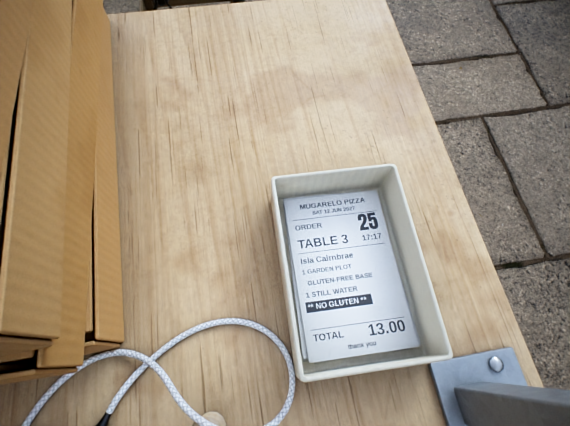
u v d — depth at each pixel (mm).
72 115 239
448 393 252
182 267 286
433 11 1674
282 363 261
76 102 248
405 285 281
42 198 180
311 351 252
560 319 1149
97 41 302
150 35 380
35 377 194
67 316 203
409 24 1637
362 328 260
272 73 365
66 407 246
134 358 259
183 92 352
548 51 1596
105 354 255
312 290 269
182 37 380
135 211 303
